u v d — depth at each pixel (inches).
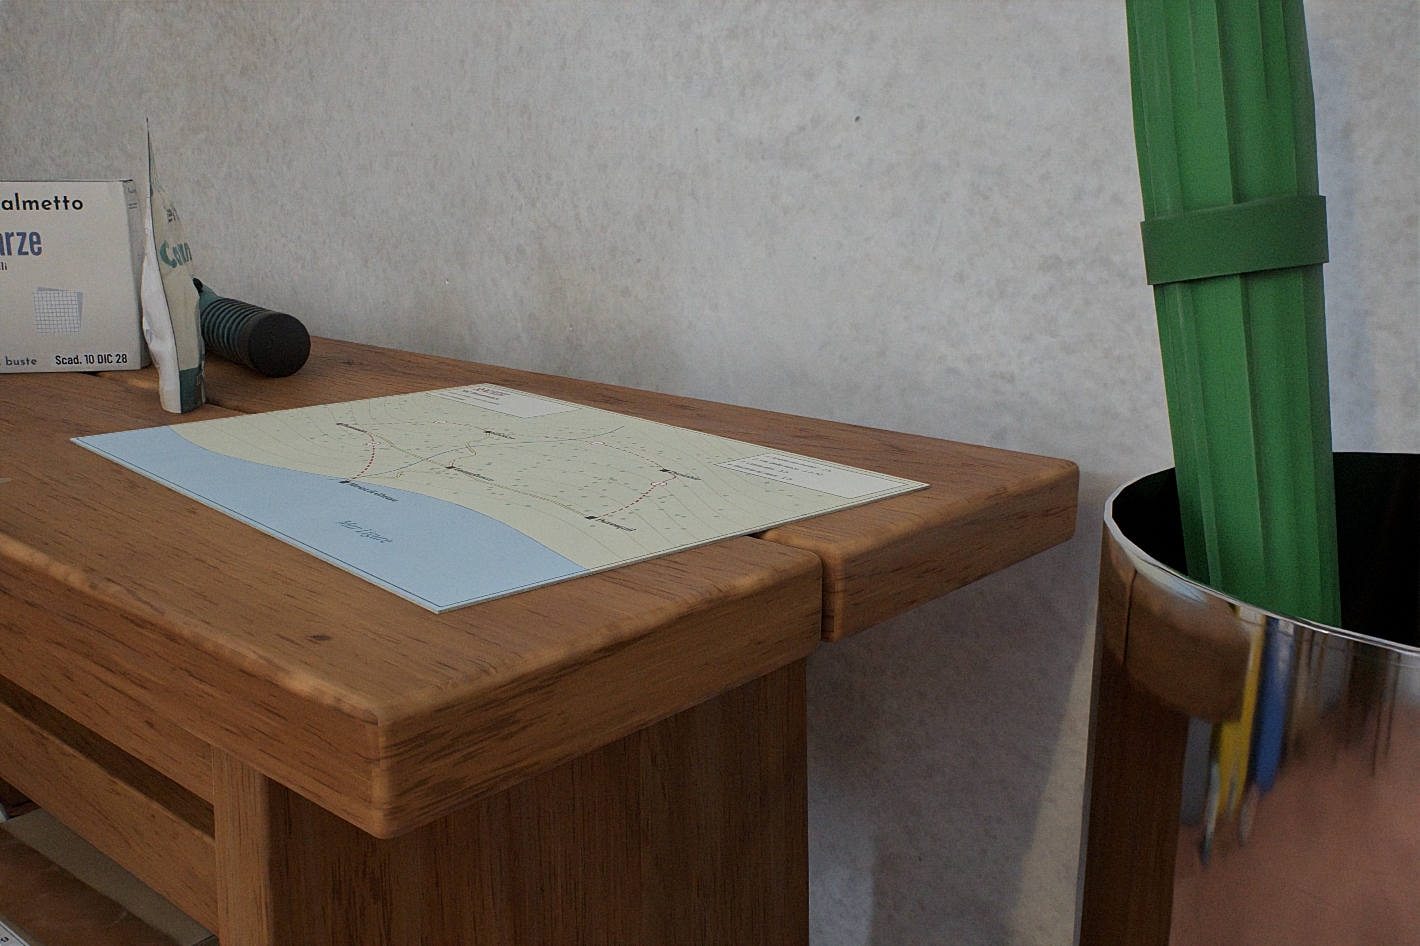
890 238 24.85
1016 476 20.53
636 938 22.18
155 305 24.95
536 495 19.19
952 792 26.09
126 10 42.06
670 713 14.96
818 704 27.97
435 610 14.46
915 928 27.31
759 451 21.99
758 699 23.66
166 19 40.58
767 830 24.49
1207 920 11.96
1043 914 25.17
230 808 16.97
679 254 28.36
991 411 24.08
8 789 47.31
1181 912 12.26
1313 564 14.62
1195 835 12.00
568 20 29.32
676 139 27.86
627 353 29.89
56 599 16.21
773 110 26.11
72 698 21.52
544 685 13.40
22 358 29.48
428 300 34.37
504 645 13.54
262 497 19.04
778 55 25.79
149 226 24.59
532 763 13.45
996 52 22.81
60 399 26.54
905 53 23.97
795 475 20.39
